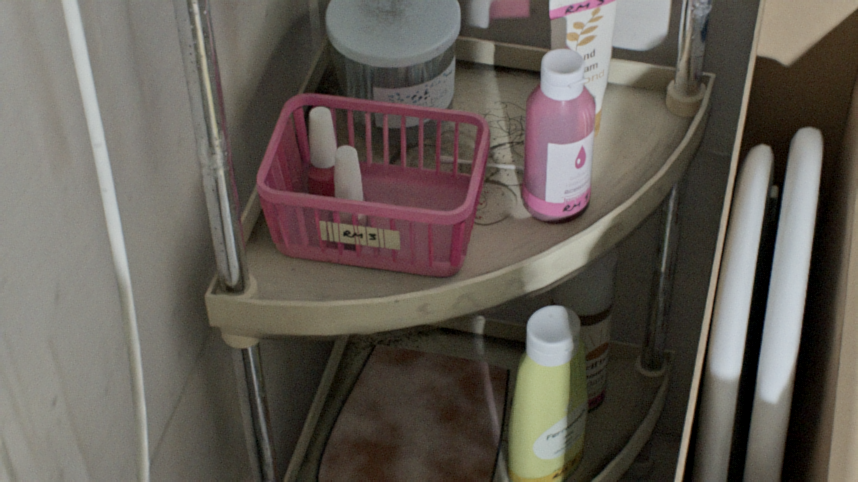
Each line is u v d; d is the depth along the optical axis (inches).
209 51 33.62
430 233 38.51
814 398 37.86
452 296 38.98
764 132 45.12
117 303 35.95
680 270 51.22
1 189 29.37
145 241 37.02
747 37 44.07
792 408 46.32
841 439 31.20
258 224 41.41
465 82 45.14
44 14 29.90
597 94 42.81
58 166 31.64
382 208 38.23
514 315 54.80
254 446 43.41
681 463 31.08
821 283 42.69
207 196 36.70
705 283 51.36
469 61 45.68
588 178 40.55
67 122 31.71
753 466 34.15
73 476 35.12
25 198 30.42
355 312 38.72
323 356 55.95
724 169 47.70
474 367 52.76
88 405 35.28
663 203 42.31
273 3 43.54
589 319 48.38
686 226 49.76
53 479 34.04
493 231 41.15
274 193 38.61
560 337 45.10
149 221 37.06
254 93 43.23
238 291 38.90
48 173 31.24
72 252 33.02
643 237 50.57
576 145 39.23
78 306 33.80
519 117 44.10
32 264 31.22
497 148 43.27
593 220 41.35
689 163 45.67
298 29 46.28
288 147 40.94
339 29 41.53
